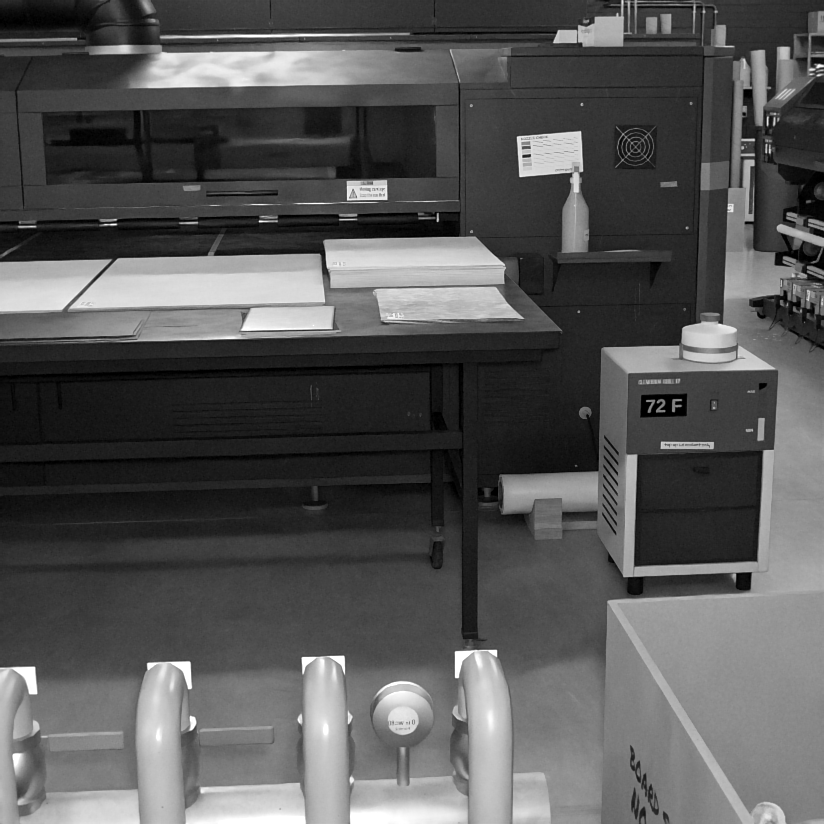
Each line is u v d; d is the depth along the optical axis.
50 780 2.950
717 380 3.786
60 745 1.463
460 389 4.668
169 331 3.022
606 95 4.459
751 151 13.456
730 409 3.809
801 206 7.896
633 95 4.465
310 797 1.323
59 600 3.971
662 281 4.619
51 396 4.577
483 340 2.970
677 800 1.541
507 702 1.333
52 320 3.165
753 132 13.524
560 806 2.825
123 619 3.828
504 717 1.323
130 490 4.693
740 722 1.921
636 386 3.774
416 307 3.234
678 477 3.850
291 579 4.119
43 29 4.722
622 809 1.813
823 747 1.943
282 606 3.911
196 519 4.685
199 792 1.429
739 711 1.917
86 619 3.830
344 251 3.887
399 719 1.436
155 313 3.253
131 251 4.402
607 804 1.903
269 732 1.476
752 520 3.896
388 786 1.442
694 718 1.913
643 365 3.864
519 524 4.593
